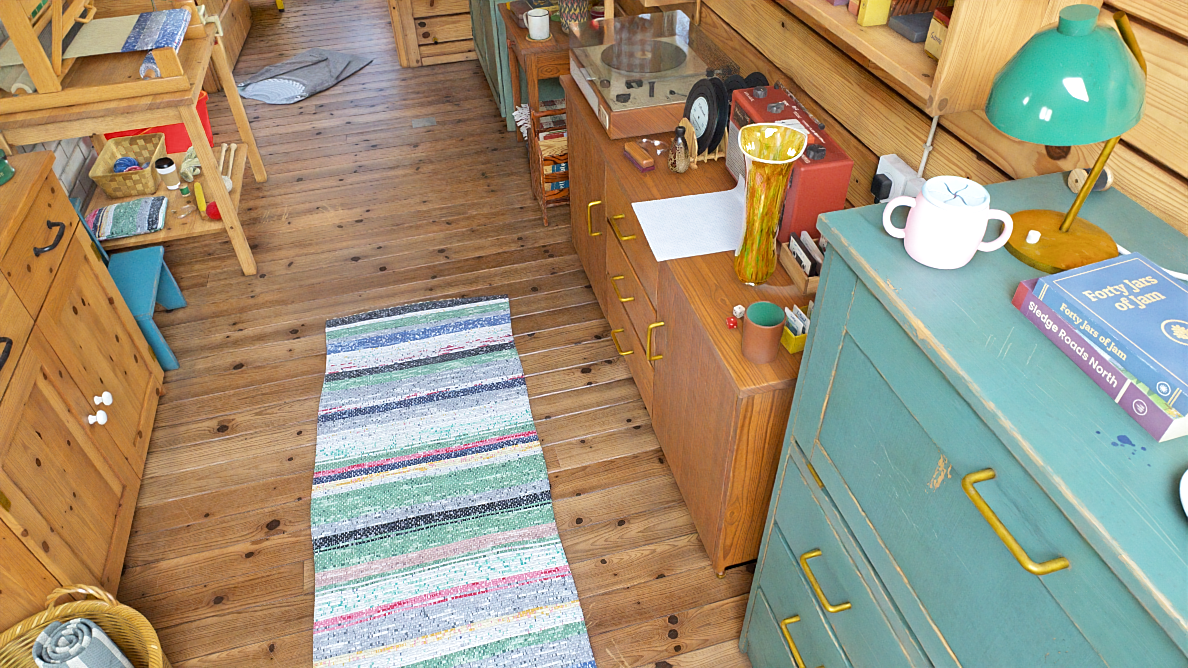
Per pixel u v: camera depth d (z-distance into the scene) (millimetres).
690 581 1791
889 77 1421
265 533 1907
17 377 1483
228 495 1996
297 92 3852
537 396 2249
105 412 1824
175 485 2022
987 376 723
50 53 2241
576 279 2667
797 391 1126
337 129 3554
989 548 754
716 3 2109
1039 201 951
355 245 2844
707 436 1498
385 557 1845
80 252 1853
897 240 892
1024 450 661
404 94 3829
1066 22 677
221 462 2080
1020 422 679
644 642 1682
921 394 812
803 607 1260
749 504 1488
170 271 2741
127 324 2048
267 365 2365
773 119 1530
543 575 1803
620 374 2312
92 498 1698
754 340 1250
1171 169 932
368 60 4145
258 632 1710
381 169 3266
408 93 3837
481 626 1710
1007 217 819
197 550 1872
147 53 2351
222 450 2111
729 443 1378
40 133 2235
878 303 860
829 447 1058
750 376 1260
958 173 1287
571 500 1969
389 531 1901
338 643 1684
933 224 818
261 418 2198
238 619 1734
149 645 1387
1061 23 683
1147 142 938
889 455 907
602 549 1859
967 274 842
